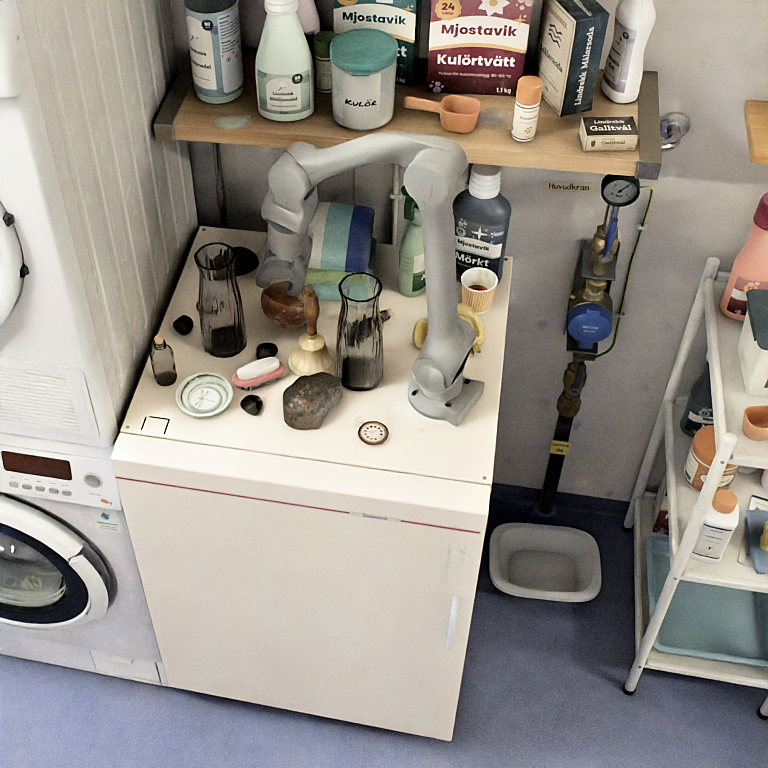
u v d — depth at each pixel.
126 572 2.077
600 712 2.306
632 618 2.449
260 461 1.729
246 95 1.840
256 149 2.105
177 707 2.389
